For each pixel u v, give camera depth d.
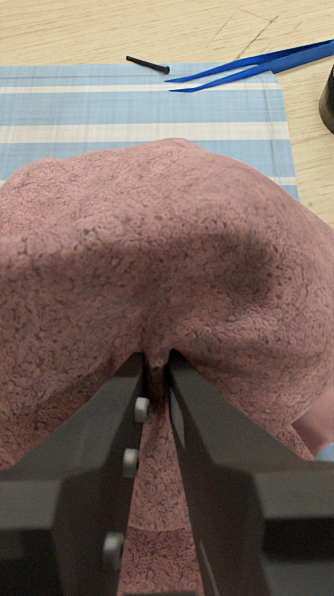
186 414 0.089
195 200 0.096
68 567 0.051
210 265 0.102
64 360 0.104
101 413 0.085
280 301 0.105
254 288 0.106
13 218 0.178
